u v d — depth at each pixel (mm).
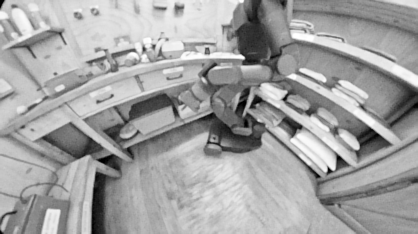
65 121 253
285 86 837
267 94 1052
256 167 869
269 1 153
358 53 210
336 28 339
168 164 848
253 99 1565
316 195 562
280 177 770
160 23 599
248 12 227
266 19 194
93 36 339
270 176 788
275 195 646
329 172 622
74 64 341
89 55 364
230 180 775
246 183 752
